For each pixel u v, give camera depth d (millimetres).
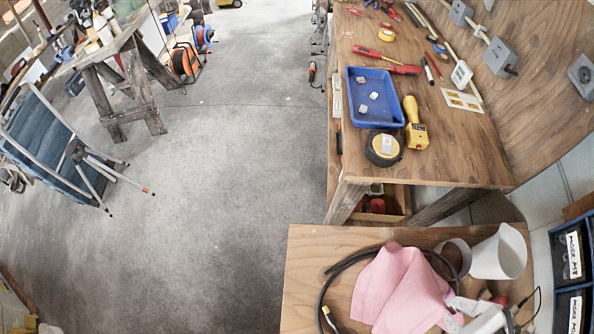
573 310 104
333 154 1182
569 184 250
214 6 2766
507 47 371
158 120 1461
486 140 485
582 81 168
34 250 992
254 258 1155
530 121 367
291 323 309
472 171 439
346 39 673
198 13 2180
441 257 319
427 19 835
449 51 683
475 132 496
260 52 2023
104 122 1341
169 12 2090
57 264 991
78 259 1047
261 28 2283
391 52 646
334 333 301
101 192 1169
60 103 1916
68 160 921
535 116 347
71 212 1213
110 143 1527
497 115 499
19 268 853
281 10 2547
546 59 272
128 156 1461
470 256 326
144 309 966
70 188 944
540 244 318
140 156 1460
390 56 634
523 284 303
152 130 1510
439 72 600
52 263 984
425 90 561
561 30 192
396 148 418
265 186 1356
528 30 302
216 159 1444
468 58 609
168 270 1096
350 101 487
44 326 608
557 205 283
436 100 544
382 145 417
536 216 349
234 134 1539
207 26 1884
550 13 204
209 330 953
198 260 1136
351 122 496
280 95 1719
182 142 1513
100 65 1148
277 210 1286
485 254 288
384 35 667
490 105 528
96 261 1064
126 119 1373
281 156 1455
